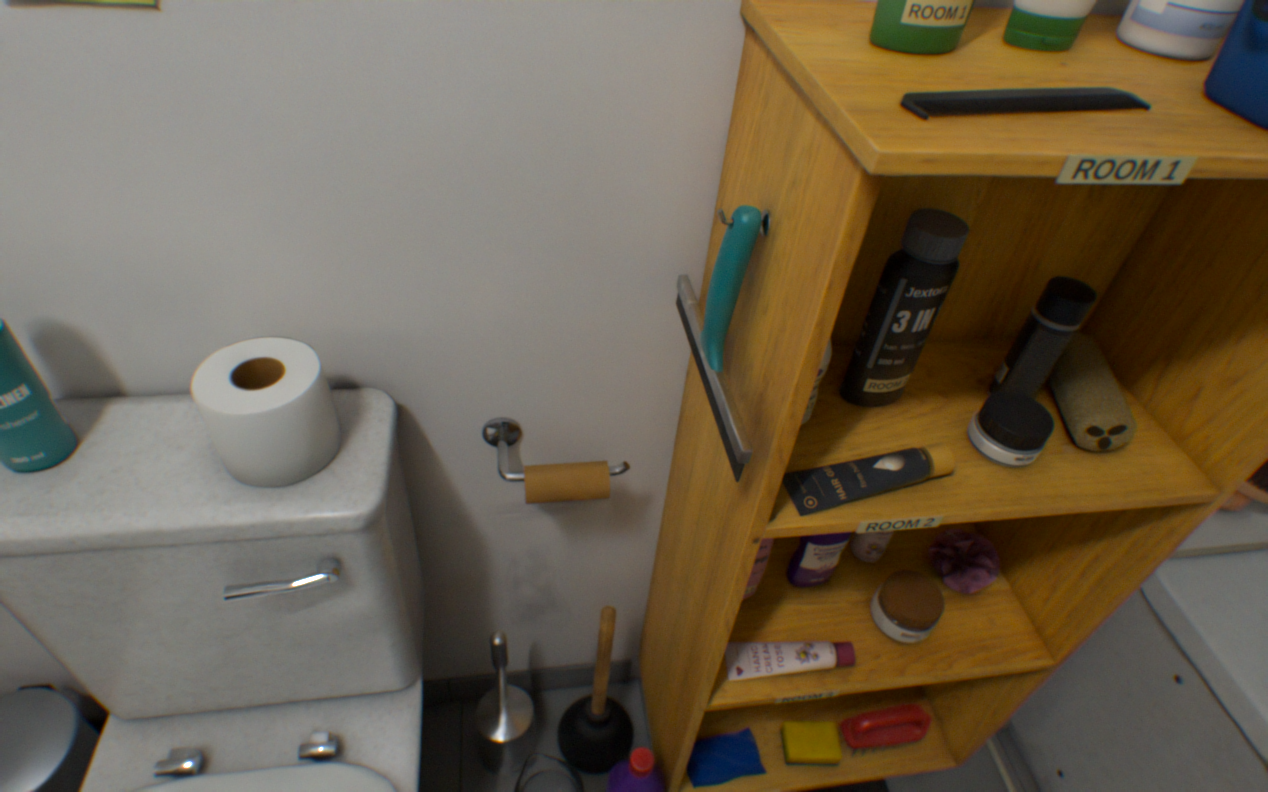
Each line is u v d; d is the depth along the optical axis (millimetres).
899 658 985
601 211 717
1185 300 787
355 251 705
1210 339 760
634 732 1336
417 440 889
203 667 826
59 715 1025
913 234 671
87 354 736
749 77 615
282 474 680
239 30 563
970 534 1076
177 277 694
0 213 628
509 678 1320
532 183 686
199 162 625
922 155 400
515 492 984
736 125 654
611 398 893
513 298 770
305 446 677
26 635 1029
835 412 791
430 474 934
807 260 512
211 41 565
